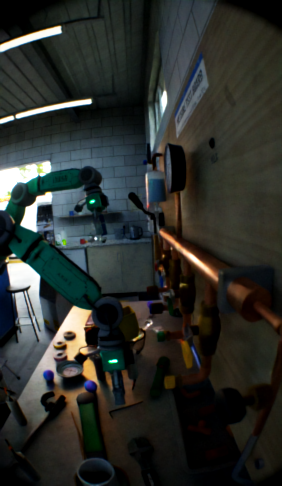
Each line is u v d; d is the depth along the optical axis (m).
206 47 0.250
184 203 0.574
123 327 0.688
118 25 1.585
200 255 0.299
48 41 1.653
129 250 3.733
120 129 3.964
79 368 0.666
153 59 1.810
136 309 1.159
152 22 1.470
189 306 0.420
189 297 0.412
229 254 0.302
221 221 0.325
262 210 0.204
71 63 2.225
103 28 1.611
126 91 3.259
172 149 0.412
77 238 4.240
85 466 0.266
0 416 0.715
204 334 0.277
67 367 0.670
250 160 0.214
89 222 4.223
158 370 0.624
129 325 0.692
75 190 4.123
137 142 4.015
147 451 0.352
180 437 0.365
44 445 0.354
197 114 0.371
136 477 0.290
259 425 0.124
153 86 2.427
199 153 0.397
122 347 0.501
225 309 0.192
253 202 0.221
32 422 0.421
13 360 2.006
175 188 0.444
